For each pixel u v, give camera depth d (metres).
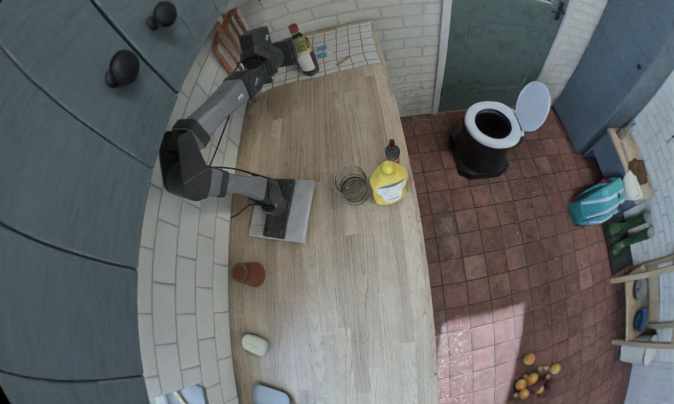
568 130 1.472
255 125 0.915
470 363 1.164
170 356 0.387
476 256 1.405
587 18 0.741
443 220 1.531
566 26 0.861
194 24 0.241
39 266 0.057
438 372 1.189
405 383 0.511
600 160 1.193
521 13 0.901
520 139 1.234
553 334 1.073
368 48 0.958
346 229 0.696
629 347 0.666
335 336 0.594
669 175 0.585
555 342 1.045
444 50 1.231
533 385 0.920
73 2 0.054
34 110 0.054
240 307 0.668
